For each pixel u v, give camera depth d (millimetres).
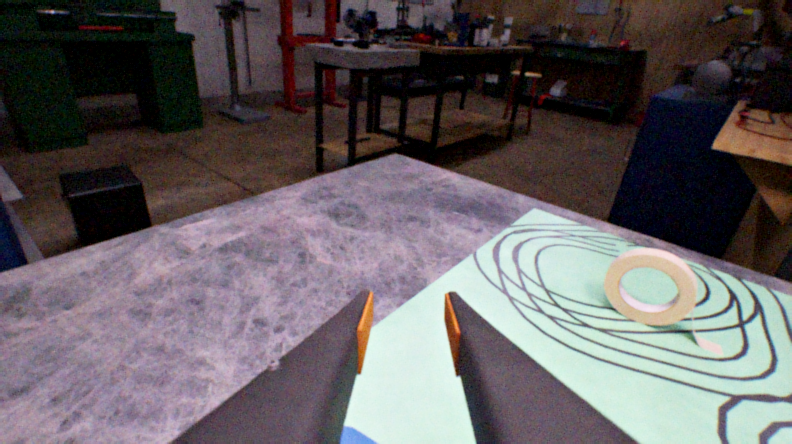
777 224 1058
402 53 2651
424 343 471
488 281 594
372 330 485
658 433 387
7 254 896
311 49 2574
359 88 5501
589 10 5568
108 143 3218
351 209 778
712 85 1826
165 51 3304
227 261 593
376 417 381
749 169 973
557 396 81
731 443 383
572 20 5758
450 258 645
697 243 2007
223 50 4211
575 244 715
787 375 467
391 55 2580
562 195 2919
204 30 4003
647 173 2059
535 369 92
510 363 95
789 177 930
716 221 1928
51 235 1966
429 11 6417
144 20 3528
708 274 656
